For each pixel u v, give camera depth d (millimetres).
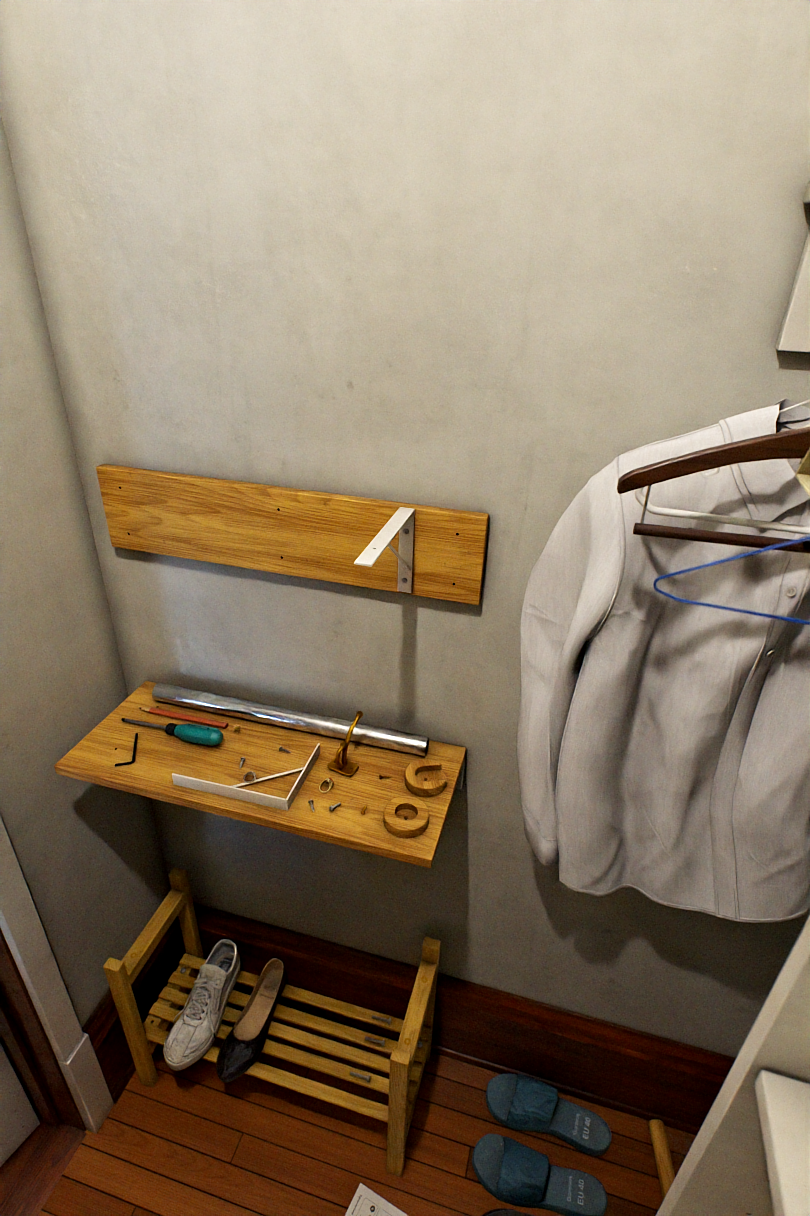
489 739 1134
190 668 1248
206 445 1015
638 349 794
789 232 704
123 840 1394
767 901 954
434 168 764
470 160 751
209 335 931
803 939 432
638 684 889
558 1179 1365
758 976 1225
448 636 1059
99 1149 1405
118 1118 1455
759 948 1192
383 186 786
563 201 745
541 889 1272
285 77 761
